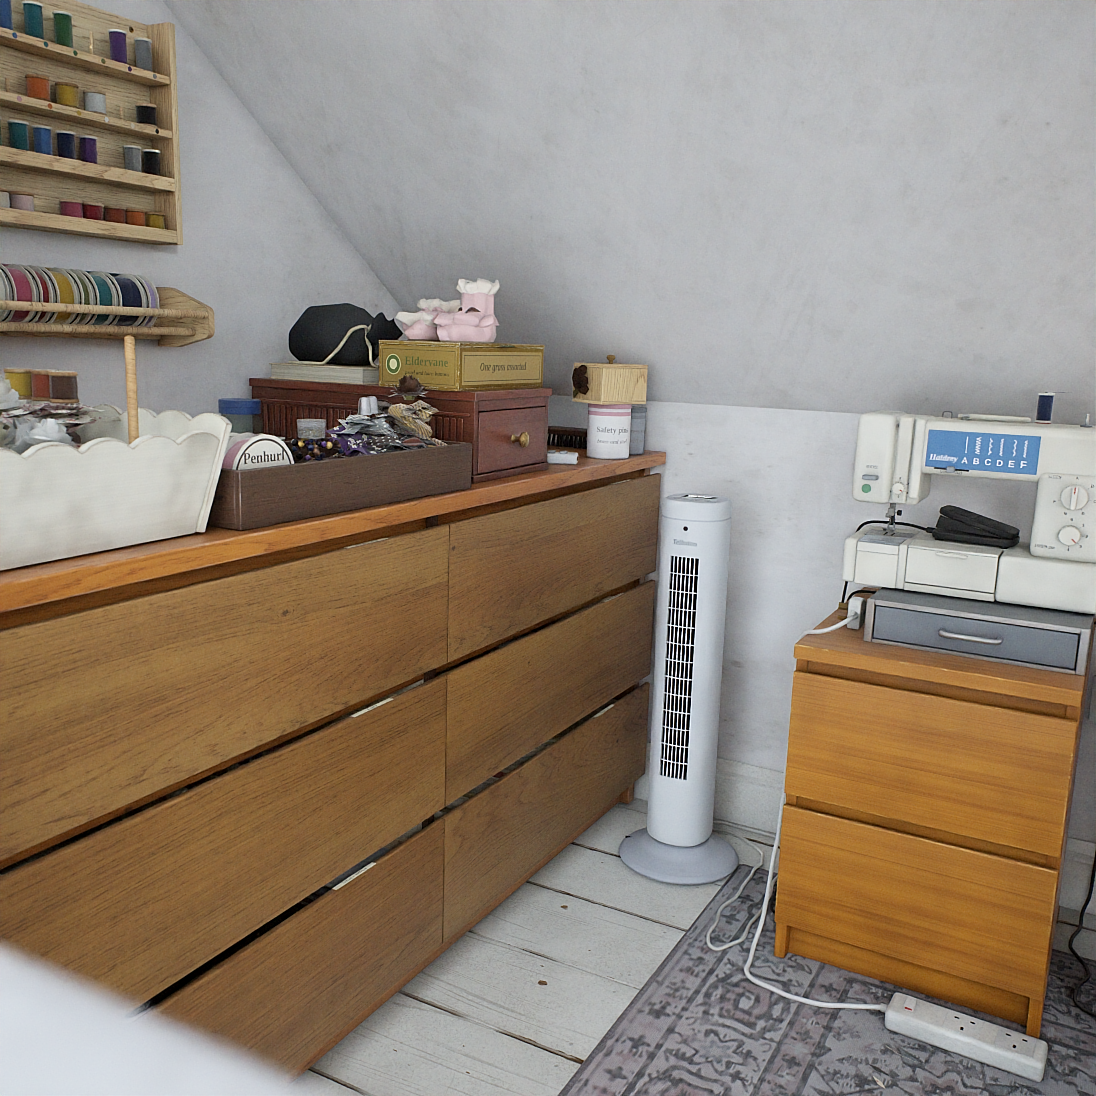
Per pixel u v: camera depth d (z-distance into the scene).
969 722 1.557
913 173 1.471
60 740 1.004
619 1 1.364
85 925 1.057
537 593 1.803
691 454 2.227
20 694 0.961
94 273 1.507
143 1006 1.356
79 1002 0.103
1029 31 1.231
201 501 1.161
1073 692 1.483
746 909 1.933
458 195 1.823
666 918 1.903
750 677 2.240
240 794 1.226
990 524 1.731
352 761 1.405
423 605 1.507
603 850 2.146
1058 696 1.493
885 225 1.576
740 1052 1.546
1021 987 1.581
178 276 1.708
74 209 1.488
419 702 1.528
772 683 2.219
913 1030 1.584
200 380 1.773
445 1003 1.643
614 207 1.726
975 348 1.769
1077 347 1.691
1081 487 1.595
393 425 1.560
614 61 1.454
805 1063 1.528
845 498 2.088
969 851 1.586
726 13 1.331
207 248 1.753
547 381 2.314
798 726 1.683
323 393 1.754
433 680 1.559
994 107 1.336
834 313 1.798
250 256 1.838
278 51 1.643
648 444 2.271
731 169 1.569
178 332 1.615
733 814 2.288
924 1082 1.500
